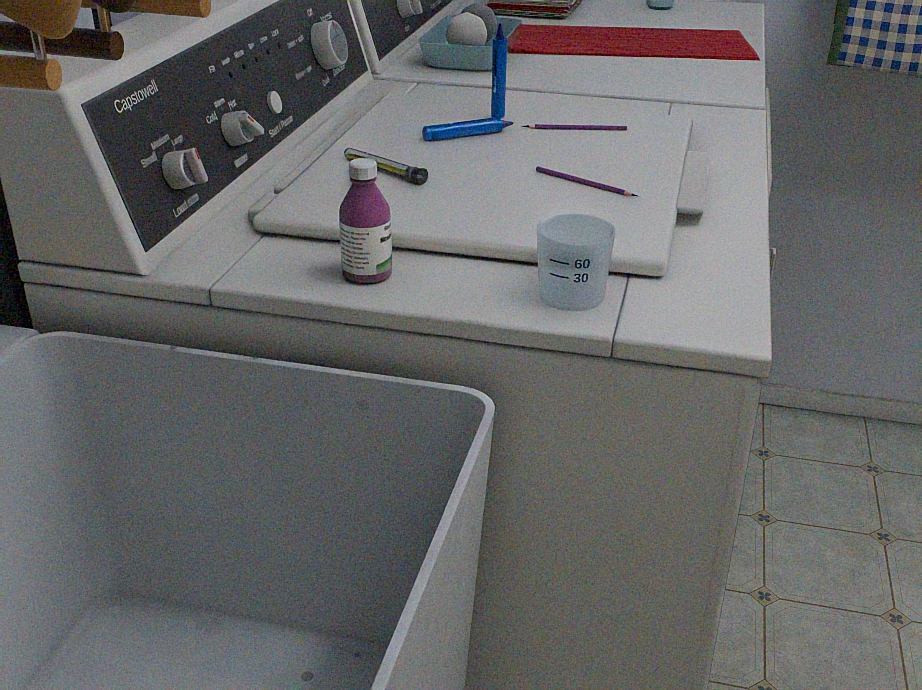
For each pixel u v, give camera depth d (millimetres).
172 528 1045
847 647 1790
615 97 1469
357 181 907
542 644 1053
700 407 875
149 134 983
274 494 994
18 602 973
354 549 1000
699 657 1010
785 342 2372
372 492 964
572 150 1203
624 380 879
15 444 951
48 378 983
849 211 2191
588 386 891
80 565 1066
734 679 1726
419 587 683
